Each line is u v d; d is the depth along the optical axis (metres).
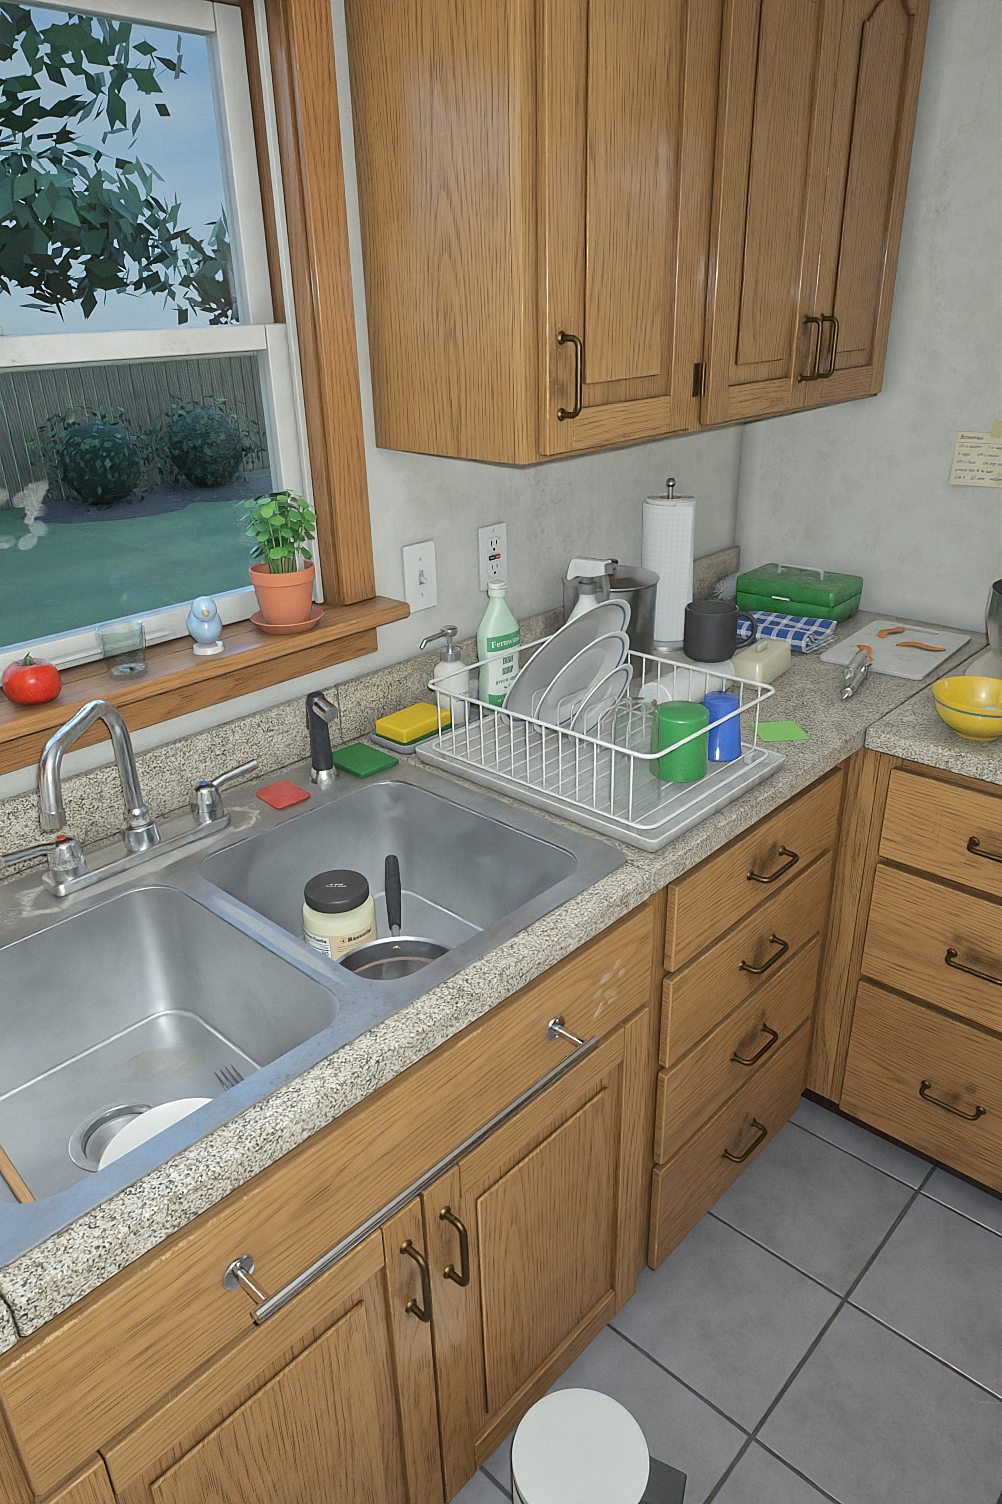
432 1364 1.223
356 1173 1.014
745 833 1.488
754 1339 1.670
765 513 2.360
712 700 1.487
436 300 1.387
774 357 1.733
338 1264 1.036
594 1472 1.225
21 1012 1.192
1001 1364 1.622
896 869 1.733
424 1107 1.069
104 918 1.244
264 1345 0.982
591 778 1.513
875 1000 1.844
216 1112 0.910
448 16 1.228
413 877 1.574
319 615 1.509
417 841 1.542
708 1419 1.554
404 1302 1.141
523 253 1.268
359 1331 1.097
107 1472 0.875
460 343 1.382
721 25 1.427
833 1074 1.993
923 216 1.935
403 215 1.378
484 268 1.313
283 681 1.545
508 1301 1.328
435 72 1.267
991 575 2.060
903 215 1.929
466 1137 1.057
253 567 1.476
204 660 1.370
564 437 1.388
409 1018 1.028
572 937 1.175
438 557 1.730
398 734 1.617
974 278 1.910
